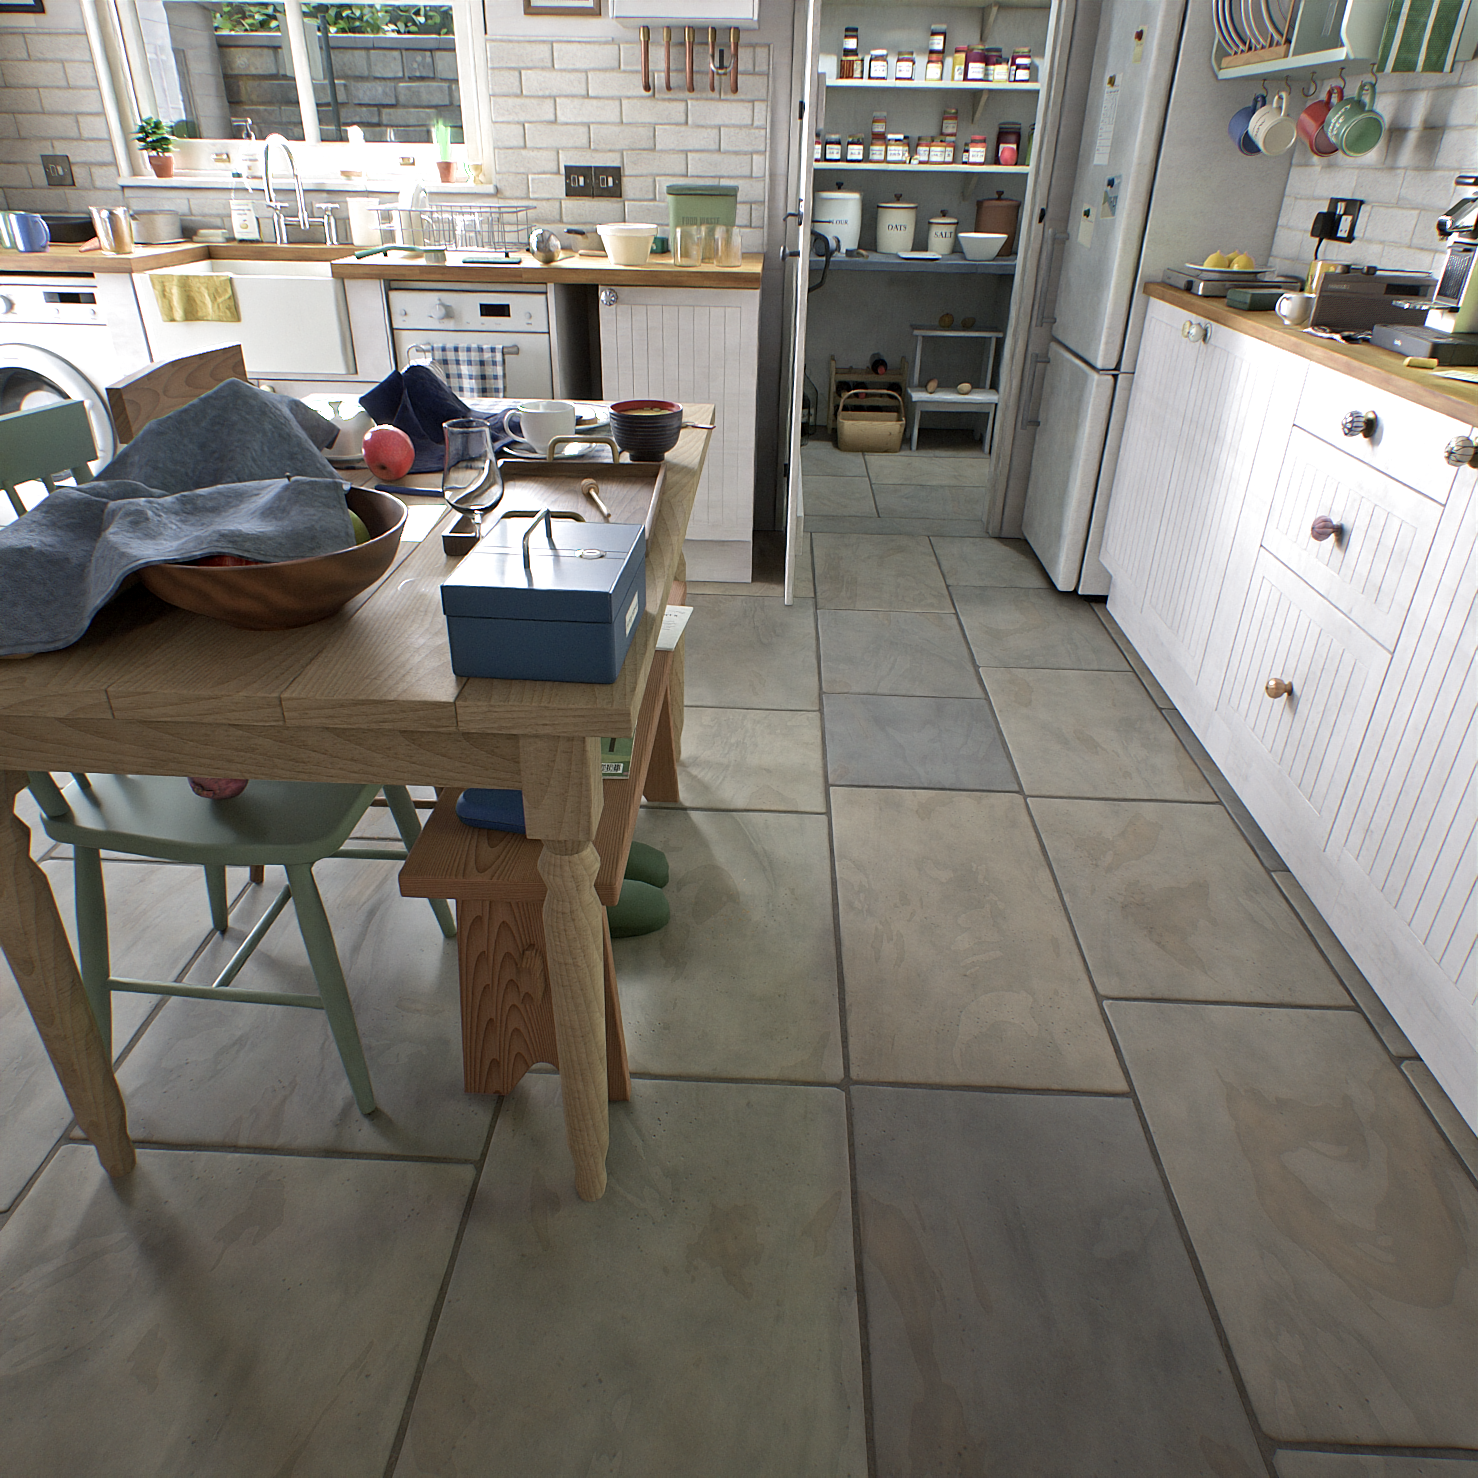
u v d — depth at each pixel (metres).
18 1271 1.286
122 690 0.967
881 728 2.533
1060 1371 1.202
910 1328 1.243
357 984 1.734
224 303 2.946
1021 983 1.763
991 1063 1.607
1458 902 1.478
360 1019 1.665
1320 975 1.792
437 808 1.371
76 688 0.968
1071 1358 1.215
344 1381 1.179
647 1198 1.390
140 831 1.314
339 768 1.083
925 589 3.342
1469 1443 1.142
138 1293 1.264
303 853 1.302
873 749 2.443
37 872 1.192
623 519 1.412
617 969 1.776
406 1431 1.137
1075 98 3.151
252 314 2.965
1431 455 1.575
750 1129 1.491
